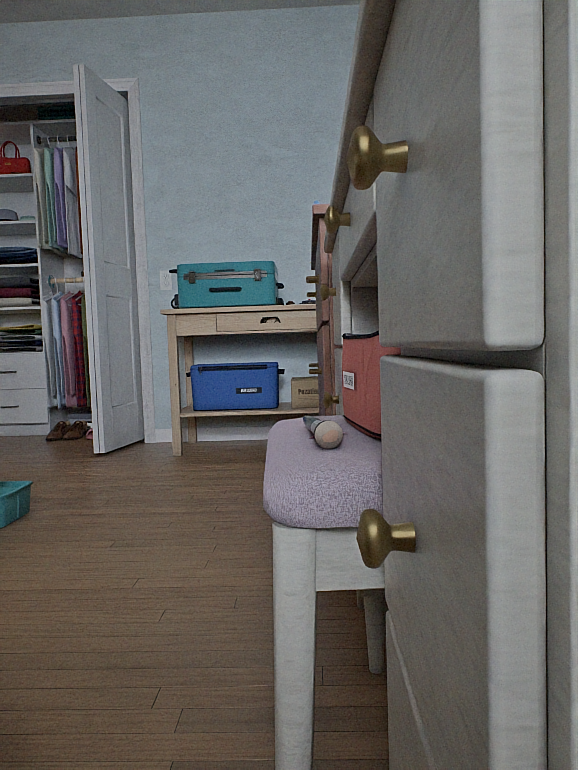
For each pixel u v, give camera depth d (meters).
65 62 3.382
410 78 0.279
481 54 0.170
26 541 1.737
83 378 3.779
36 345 4.016
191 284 2.973
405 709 0.359
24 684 0.987
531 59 0.167
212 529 1.793
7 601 1.320
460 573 0.212
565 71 0.156
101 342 3.090
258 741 0.825
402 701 0.371
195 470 2.664
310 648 0.497
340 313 0.945
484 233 0.173
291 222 3.395
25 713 0.907
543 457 0.175
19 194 4.211
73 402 3.850
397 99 0.319
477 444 0.185
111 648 1.096
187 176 3.399
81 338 3.774
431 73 0.234
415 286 0.283
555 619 0.173
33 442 3.659
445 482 0.232
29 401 3.913
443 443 0.233
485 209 0.172
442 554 0.241
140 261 3.430
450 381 0.218
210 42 3.347
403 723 0.369
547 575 0.178
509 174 0.169
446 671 0.240
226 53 3.347
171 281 3.436
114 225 3.270
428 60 0.239
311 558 0.494
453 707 0.230
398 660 0.384
